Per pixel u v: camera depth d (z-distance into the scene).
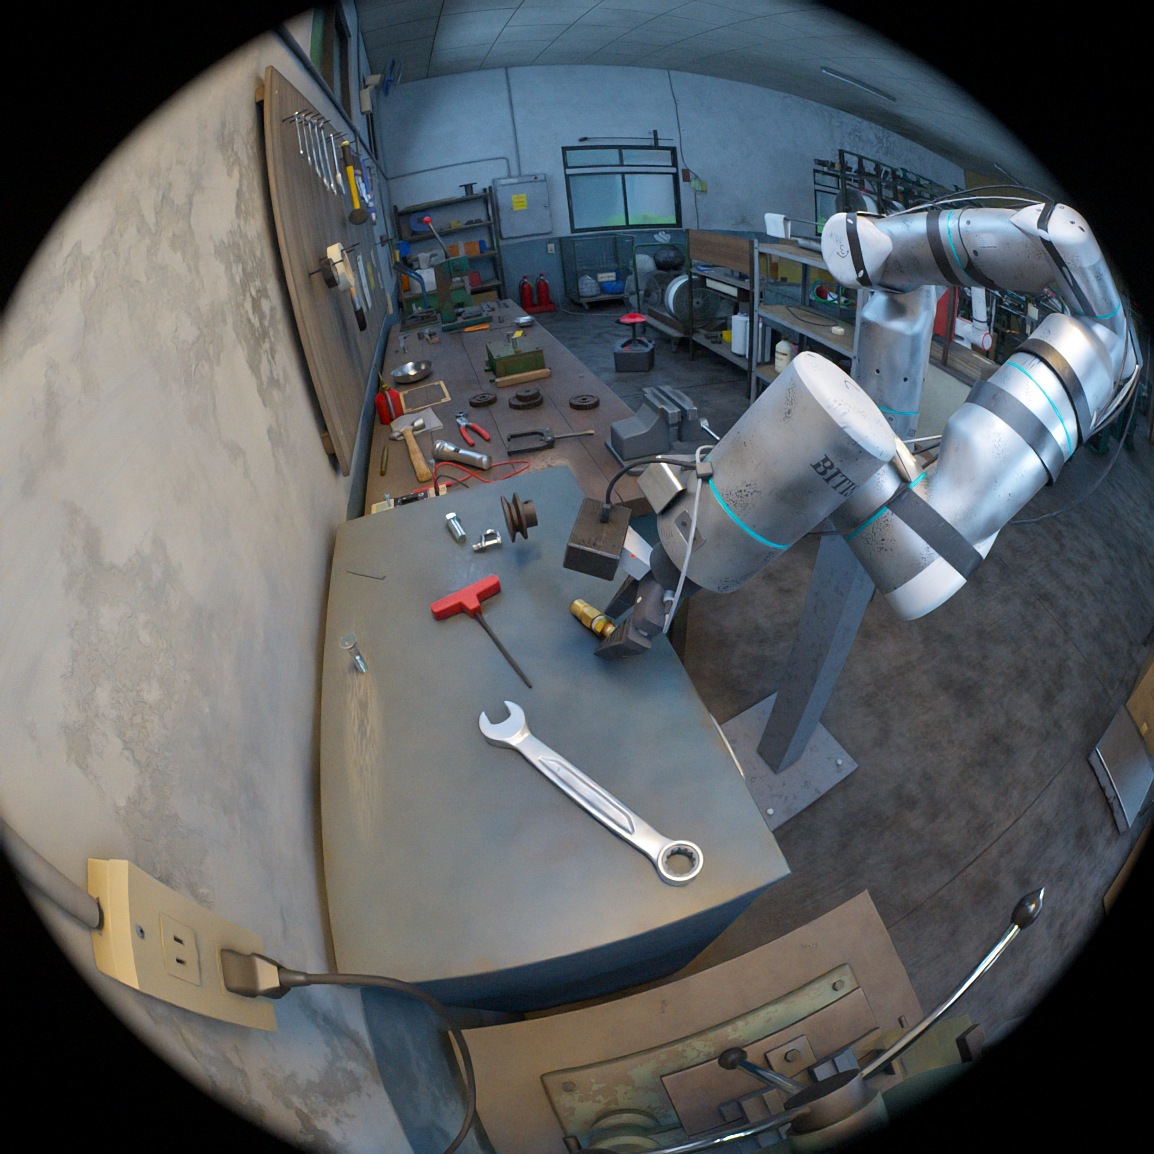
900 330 0.589
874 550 0.381
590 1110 0.340
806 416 0.302
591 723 0.510
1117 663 1.324
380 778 0.477
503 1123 0.338
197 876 0.227
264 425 0.575
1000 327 2.539
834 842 1.221
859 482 0.321
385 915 0.368
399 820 0.441
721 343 3.679
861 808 1.280
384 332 2.288
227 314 0.459
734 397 3.389
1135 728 1.033
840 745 1.441
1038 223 0.196
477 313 2.227
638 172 5.003
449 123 4.012
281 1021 0.213
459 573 0.699
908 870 1.091
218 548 0.406
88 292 0.175
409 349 2.048
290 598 0.572
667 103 4.288
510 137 4.332
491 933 0.357
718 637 1.846
